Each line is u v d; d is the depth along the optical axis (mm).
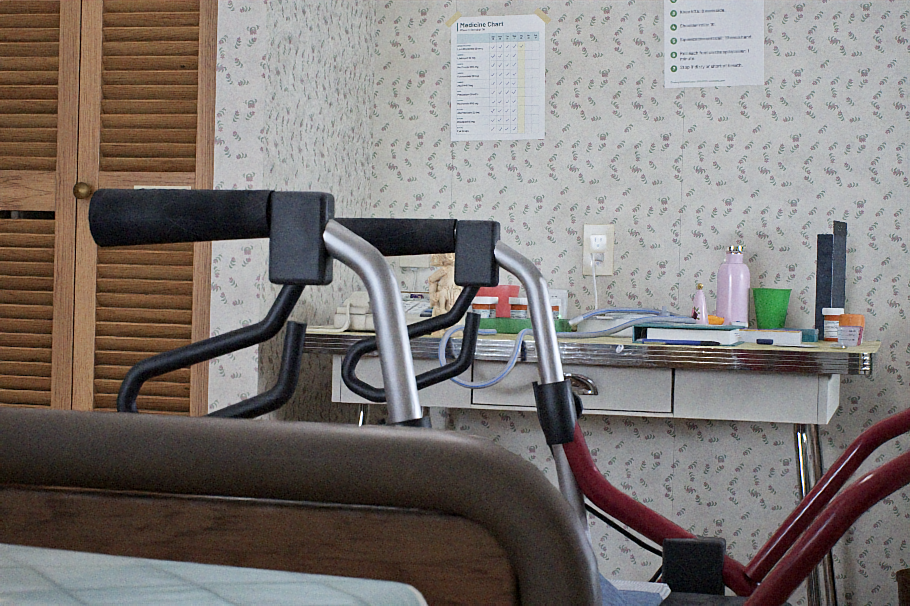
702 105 3843
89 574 654
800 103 3790
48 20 3507
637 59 3878
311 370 3664
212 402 3384
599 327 3487
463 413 3982
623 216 3888
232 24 3368
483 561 800
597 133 3901
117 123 3476
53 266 3504
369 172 4014
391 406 1142
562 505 793
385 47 4022
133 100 3457
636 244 3881
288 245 1155
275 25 3397
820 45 3779
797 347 3183
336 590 655
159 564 695
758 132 3813
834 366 3050
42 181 3504
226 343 1172
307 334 3290
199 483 828
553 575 782
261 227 1159
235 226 1162
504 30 3951
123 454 833
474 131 3969
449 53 3984
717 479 3841
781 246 3803
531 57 3936
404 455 800
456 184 3982
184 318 3442
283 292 1163
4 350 3532
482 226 1627
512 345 3191
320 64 3661
